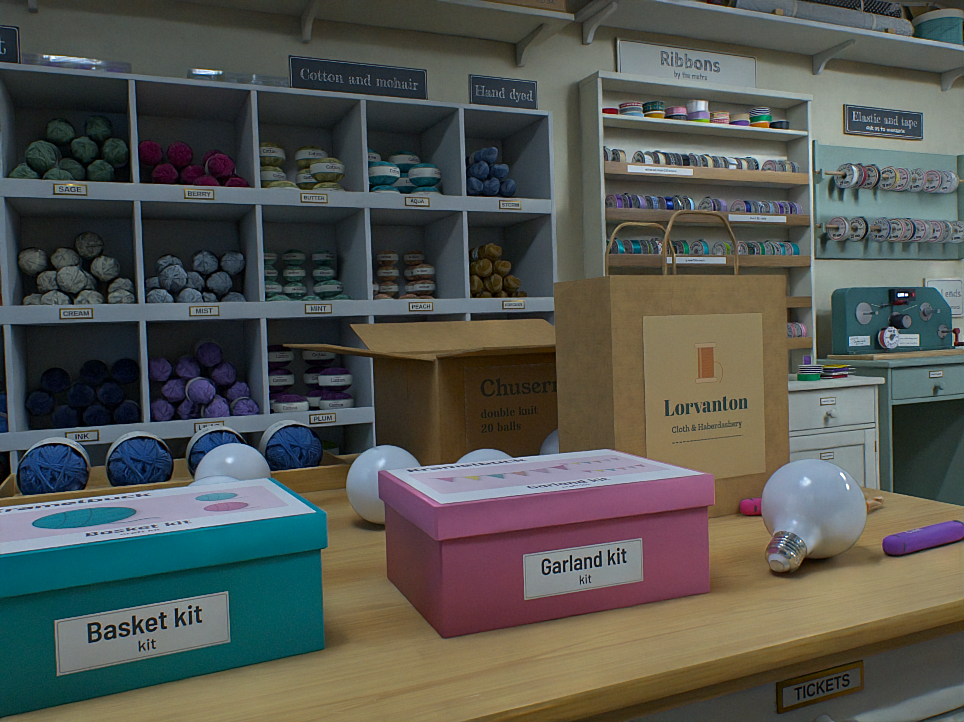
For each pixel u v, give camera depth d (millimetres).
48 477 910
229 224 2577
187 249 2527
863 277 3713
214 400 2296
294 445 1023
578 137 3098
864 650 527
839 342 3434
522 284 2852
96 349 2427
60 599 436
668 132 3251
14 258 2168
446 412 975
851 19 3319
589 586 549
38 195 2048
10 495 1002
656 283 773
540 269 2726
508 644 500
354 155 2465
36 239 2360
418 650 496
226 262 2424
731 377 814
